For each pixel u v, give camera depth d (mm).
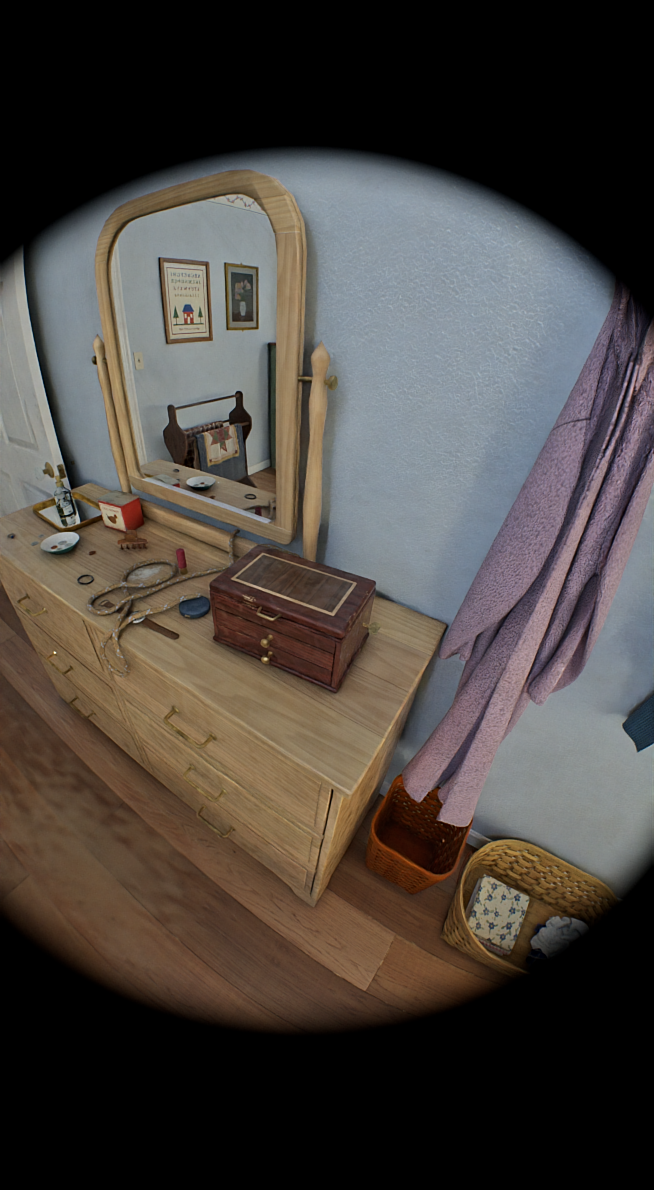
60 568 983
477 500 714
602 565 551
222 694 687
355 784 564
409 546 844
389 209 542
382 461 783
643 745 657
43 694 1671
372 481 818
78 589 914
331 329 704
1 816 1221
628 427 462
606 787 840
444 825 1171
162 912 1050
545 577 565
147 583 925
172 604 858
